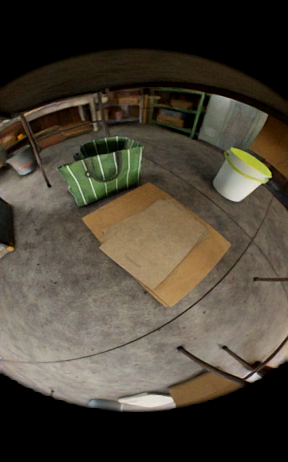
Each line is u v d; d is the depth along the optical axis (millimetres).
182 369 257
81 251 596
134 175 689
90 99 794
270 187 926
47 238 623
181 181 836
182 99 1018
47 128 1136
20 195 797
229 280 519
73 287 510
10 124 619
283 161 169
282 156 160
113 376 235
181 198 758
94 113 1071
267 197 839
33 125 1008
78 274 542
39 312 424
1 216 562
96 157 458
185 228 564
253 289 477
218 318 423
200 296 492
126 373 257
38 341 319
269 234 644
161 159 976
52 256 577
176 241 535
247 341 291
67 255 583
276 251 578
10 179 945
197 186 819
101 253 594
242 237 635
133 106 1438
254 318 378
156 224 572
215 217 697
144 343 380
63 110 1040
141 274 470
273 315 345
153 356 334
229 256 582
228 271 546
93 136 1325
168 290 450
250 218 704
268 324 317
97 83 157
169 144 1165
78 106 1059
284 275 481
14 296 443
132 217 597
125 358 327
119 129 1467
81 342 366
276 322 299
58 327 396
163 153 1037
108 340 385
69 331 393
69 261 569
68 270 548
